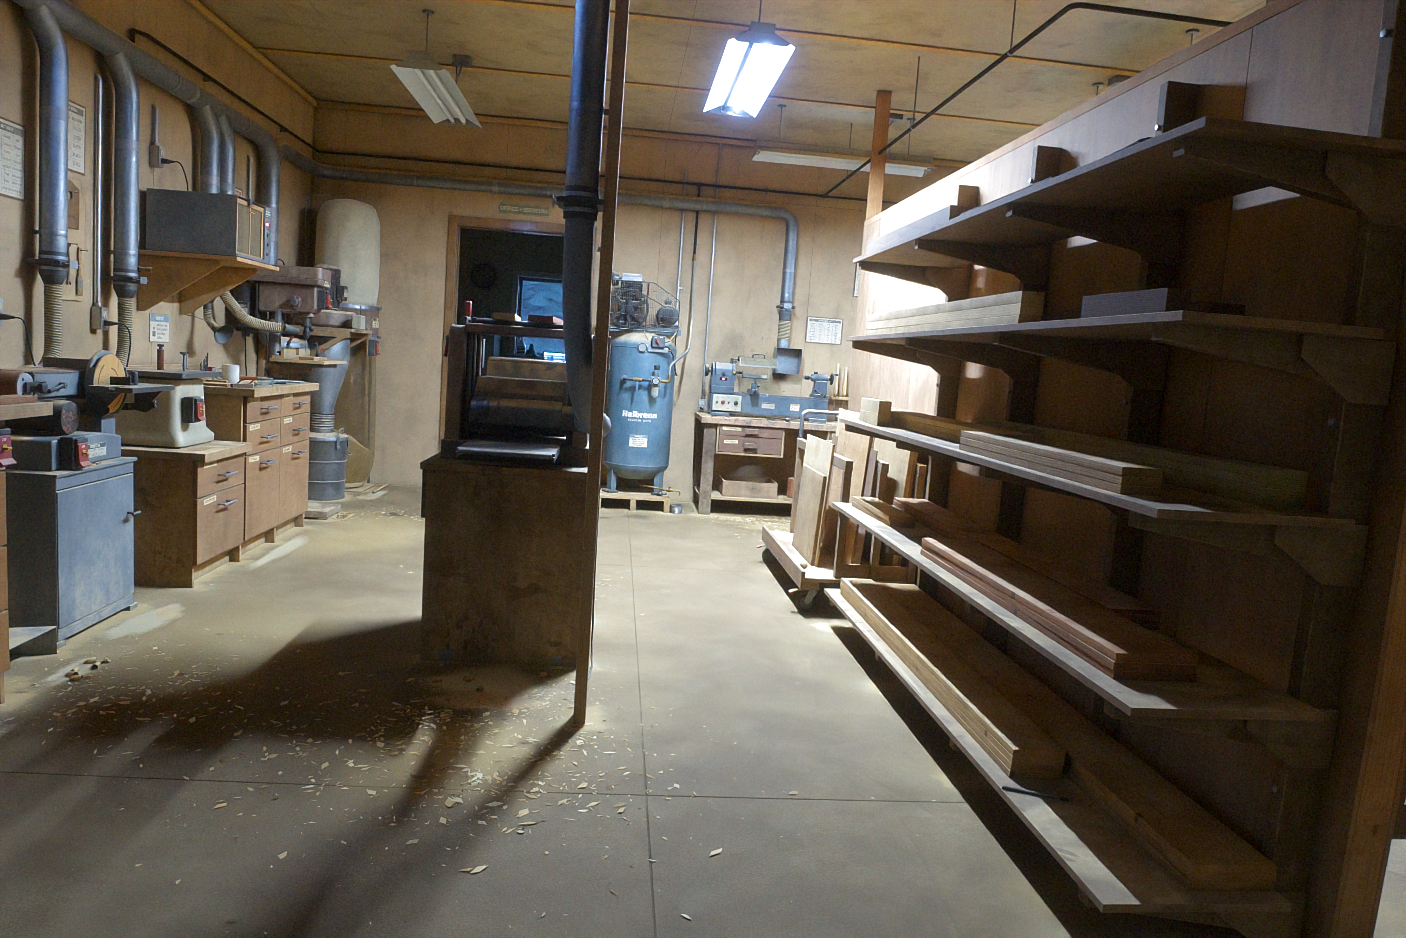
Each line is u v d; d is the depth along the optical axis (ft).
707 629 13.114
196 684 9.670
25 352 12.136
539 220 23.556
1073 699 9.527
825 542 16.596
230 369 15.429
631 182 23.648
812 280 24.375
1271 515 5.596
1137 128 8.944
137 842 6.621
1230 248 7.453
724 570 16.930
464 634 10.963
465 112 18.895
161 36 15.089
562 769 8.369
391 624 12.254
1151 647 6.362
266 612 12.349
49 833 6.630
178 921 5.772
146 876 6.218
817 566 14.964
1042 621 7.237
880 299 17.617
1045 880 7.044
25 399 8.430
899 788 8.475
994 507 11.813
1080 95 18.042
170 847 6.595
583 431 11.019
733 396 23.211
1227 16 13.680
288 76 20.720
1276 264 6.904
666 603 14.350
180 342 16.551
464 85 20.566
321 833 6.962
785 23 15.471
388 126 22.943
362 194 23.084
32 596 10.294
